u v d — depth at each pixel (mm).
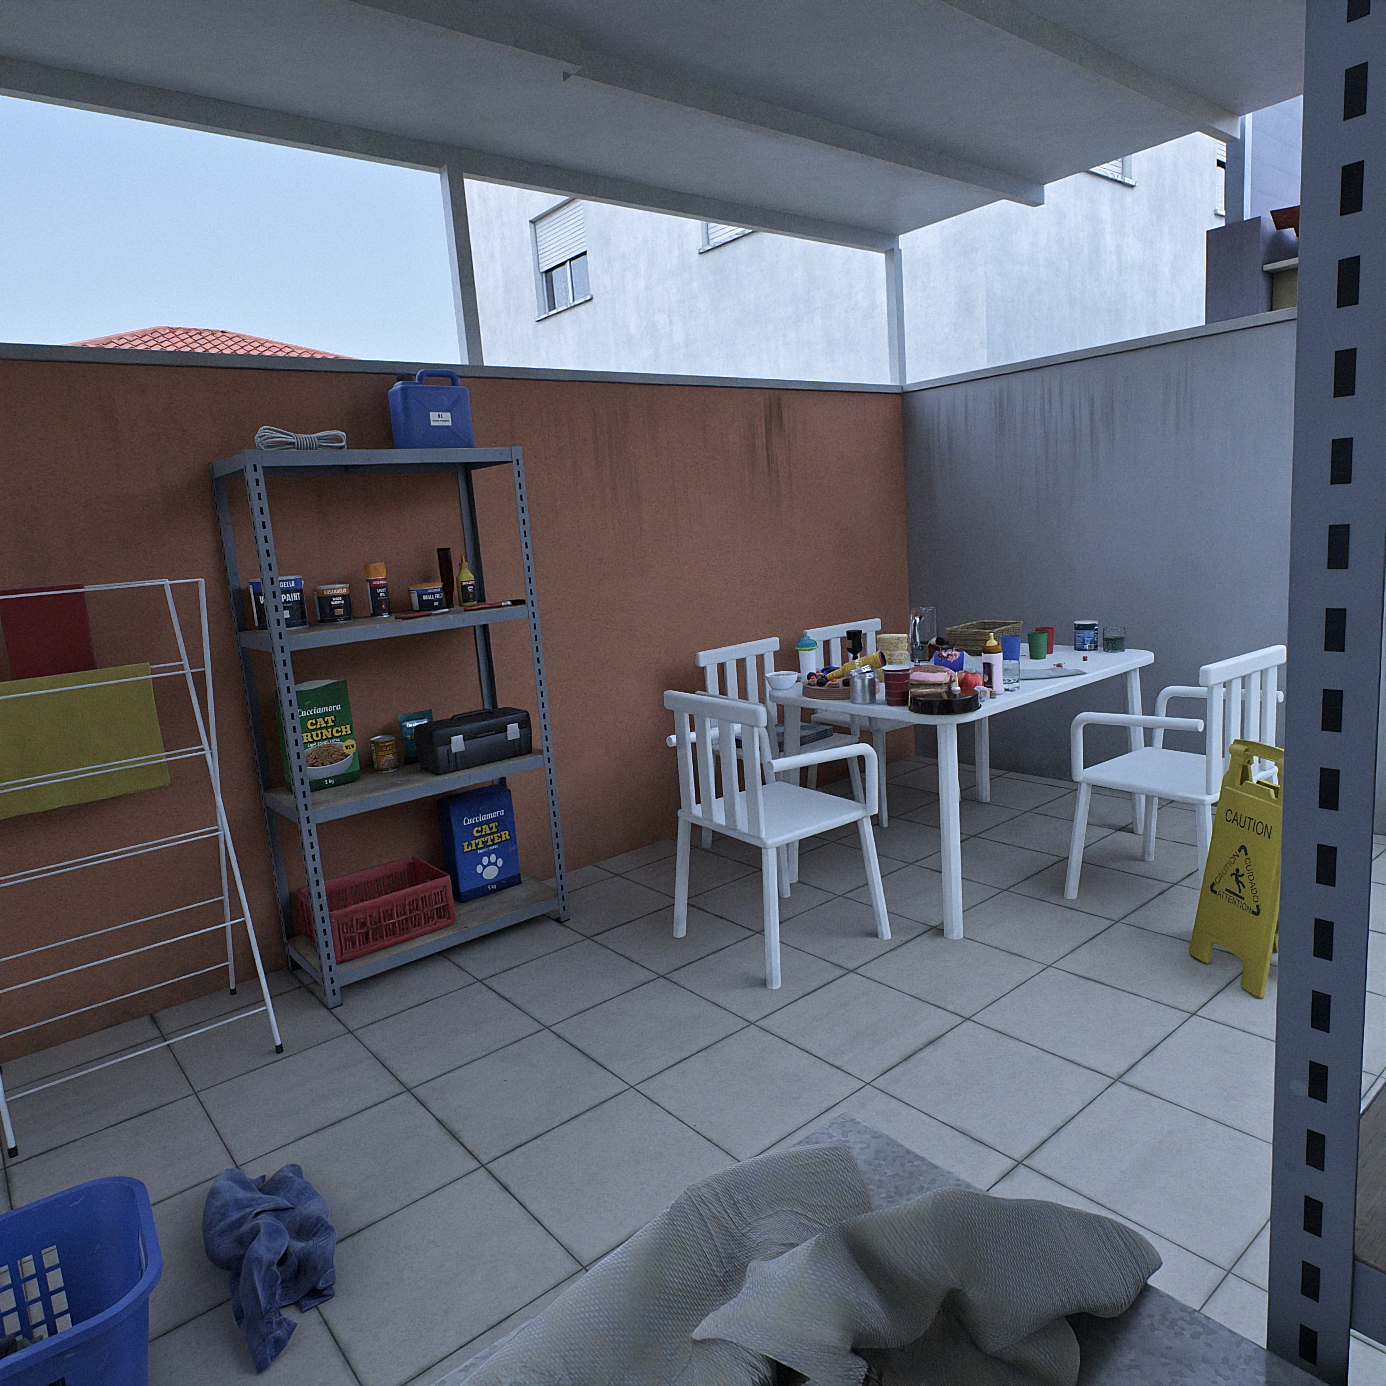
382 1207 1955
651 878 3662
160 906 2865
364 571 3174
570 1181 1990
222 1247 1801
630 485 3829
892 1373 425
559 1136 2141
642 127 3306
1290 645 453
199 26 2469
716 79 2989
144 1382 1498
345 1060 2528
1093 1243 510
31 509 2583
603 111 3156
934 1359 448
